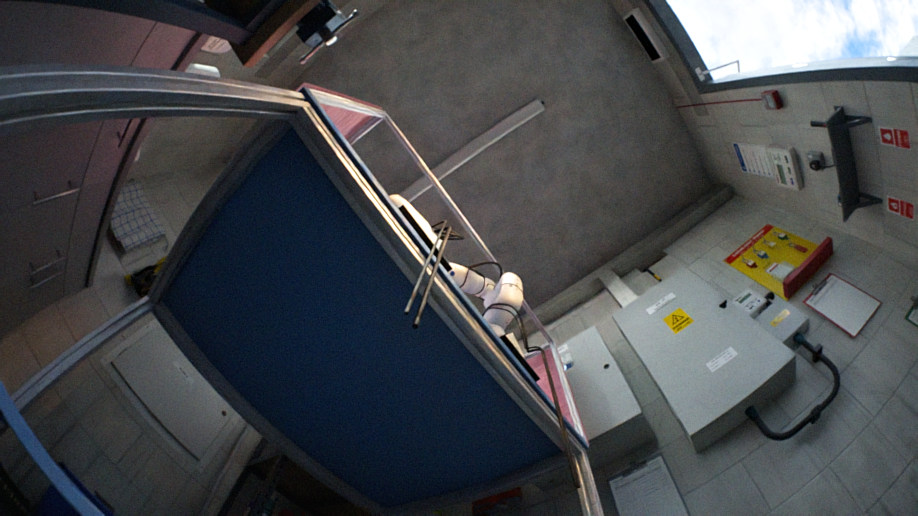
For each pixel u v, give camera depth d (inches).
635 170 81.12
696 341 42.43
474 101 76.54
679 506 27.75
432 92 75.85
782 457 22.92
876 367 18.58
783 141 42.93
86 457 17.45
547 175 82.54
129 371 32.09
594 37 69.27
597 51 70.61
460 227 87.75
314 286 26.92
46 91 2.82
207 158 71.46
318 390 31.19
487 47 71.55
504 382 27.91
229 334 29.31
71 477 10.85
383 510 39.17
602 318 71.93
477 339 26.38
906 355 14.79
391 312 27.56
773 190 54.01
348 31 69.38
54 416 15.41
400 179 83.61
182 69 21.16
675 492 29.79
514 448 33.43
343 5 56.74
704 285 50.07
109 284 35.10
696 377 37.54
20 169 8.25
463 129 79.05
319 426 33.33
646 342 49.84
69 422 17.57
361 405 31.60
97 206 23.52
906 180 16.83
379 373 29.93
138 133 22.38
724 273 55.26
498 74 73.99
